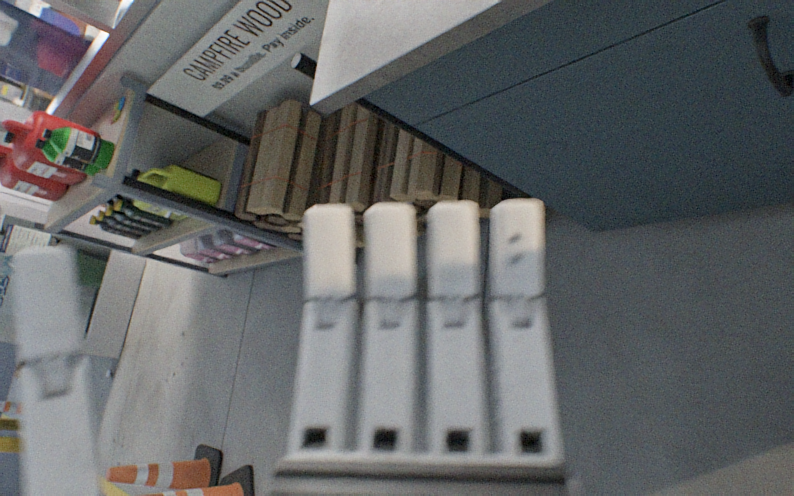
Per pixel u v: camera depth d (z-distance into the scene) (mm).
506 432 151
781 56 671
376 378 162
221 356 2870
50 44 2068
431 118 927
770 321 1109
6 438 4233
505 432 151
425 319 1841
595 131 894
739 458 1087
